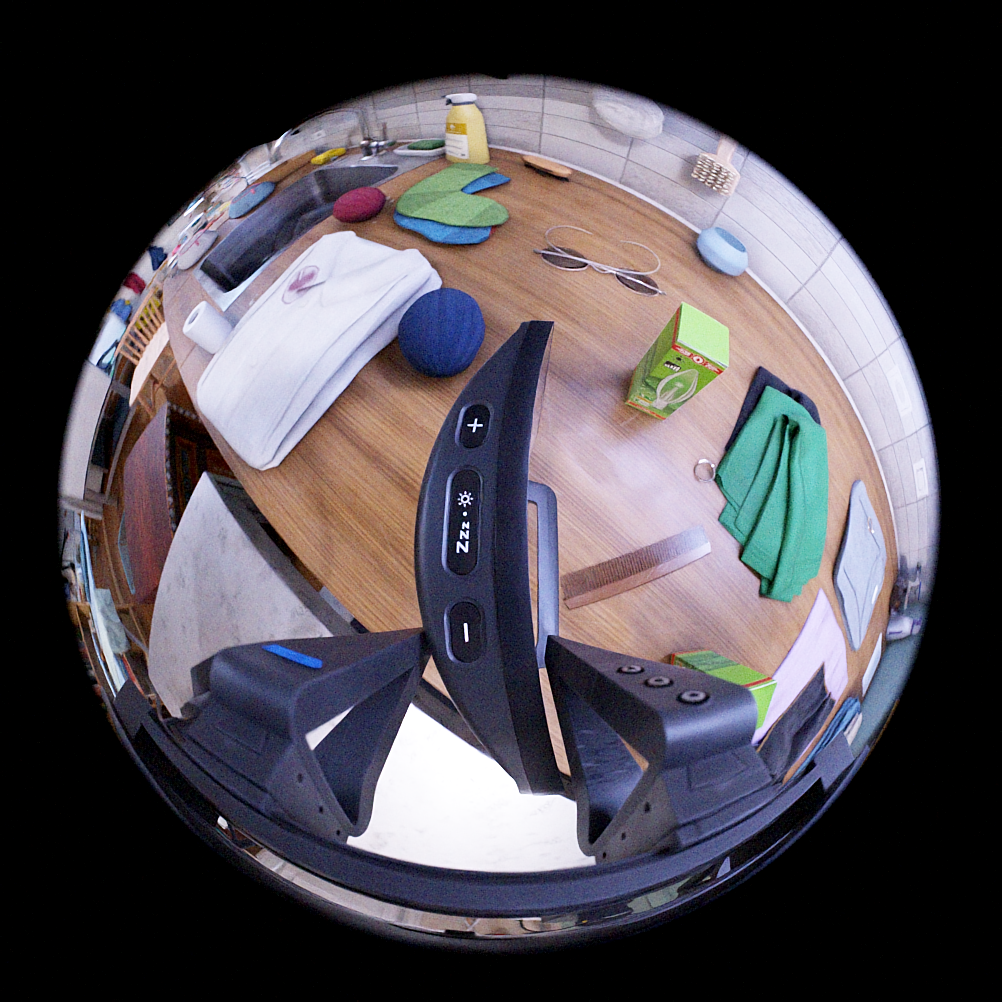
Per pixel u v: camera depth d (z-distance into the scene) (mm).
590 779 63
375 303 266
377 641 81
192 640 309
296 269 276
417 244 302
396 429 282
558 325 290
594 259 299
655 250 302
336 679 53
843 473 278
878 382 175
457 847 285
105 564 1153
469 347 250
